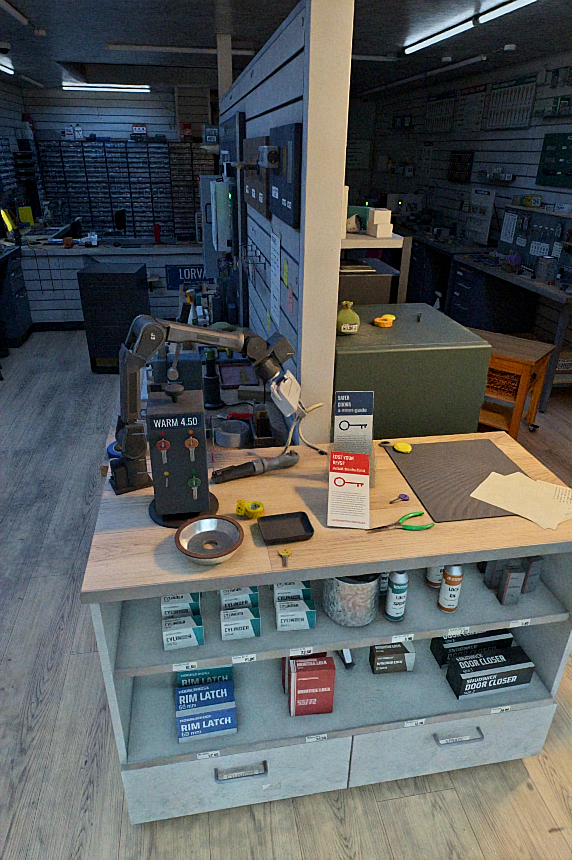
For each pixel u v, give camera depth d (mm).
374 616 1430
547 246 4448
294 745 1444
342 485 1355
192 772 1423
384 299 2305
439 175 6657
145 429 1863
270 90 1816
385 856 1498
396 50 4471
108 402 4139
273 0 3029
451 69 5451
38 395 4238
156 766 1389
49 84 7307
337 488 1350
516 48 4309
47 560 2551
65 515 2864
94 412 3980
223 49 3931
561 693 1959
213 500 1374
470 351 1763
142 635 1374
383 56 4676
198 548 1205
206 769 1427
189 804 1480
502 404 4204
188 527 1240
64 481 3155
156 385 2068
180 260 5612
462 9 3159
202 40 4179
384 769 1560
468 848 1518
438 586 1535
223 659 1317
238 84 2738
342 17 1243
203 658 1314
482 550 1227
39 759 1723
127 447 1360
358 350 1704
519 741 1612
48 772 1687
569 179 4400
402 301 2275
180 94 7352
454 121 6215
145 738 1427
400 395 1792
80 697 1919
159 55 4886
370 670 1624
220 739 1428
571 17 3306
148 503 1371
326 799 1628
